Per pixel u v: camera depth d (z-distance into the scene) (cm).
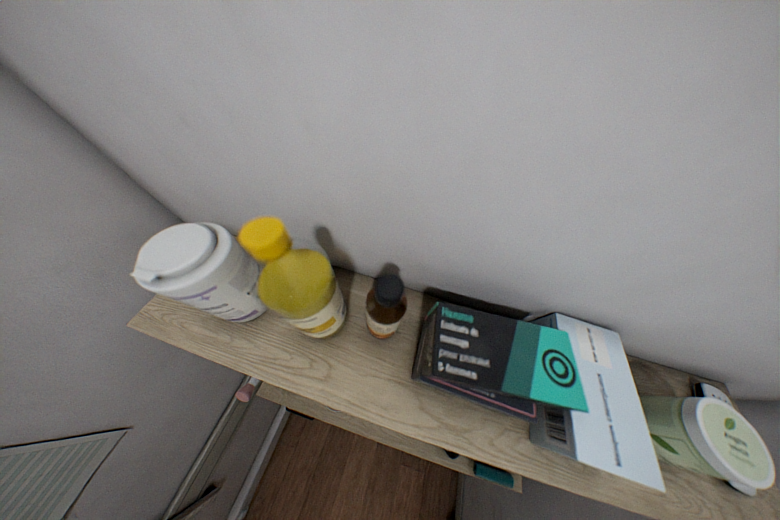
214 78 17.0
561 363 23.3
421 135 16.1
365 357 32.9
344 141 18.5
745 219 13.8
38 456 33.4
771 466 21.0
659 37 9.0
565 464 27.2
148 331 32.2
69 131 28.4
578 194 16.2
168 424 57.7
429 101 14.0
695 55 9.0
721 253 16.3
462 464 76.9
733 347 26.0
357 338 34.5
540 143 14.1
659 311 24.6
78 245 32.5
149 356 48.1
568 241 20.2
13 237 26.3
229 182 28.9
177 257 21.9
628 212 16.1
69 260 32.0
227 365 30.6
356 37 12.3
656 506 25.3
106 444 43.2
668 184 13.7
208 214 39.9
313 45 13.3
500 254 24.8
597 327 30.7
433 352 22.9
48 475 35.1
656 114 11.1
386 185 21.2
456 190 19.3
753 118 10.0
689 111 10.6
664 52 9.3
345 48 12.9
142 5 13.8
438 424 28.7
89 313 35.9
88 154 30.8
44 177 27.5
